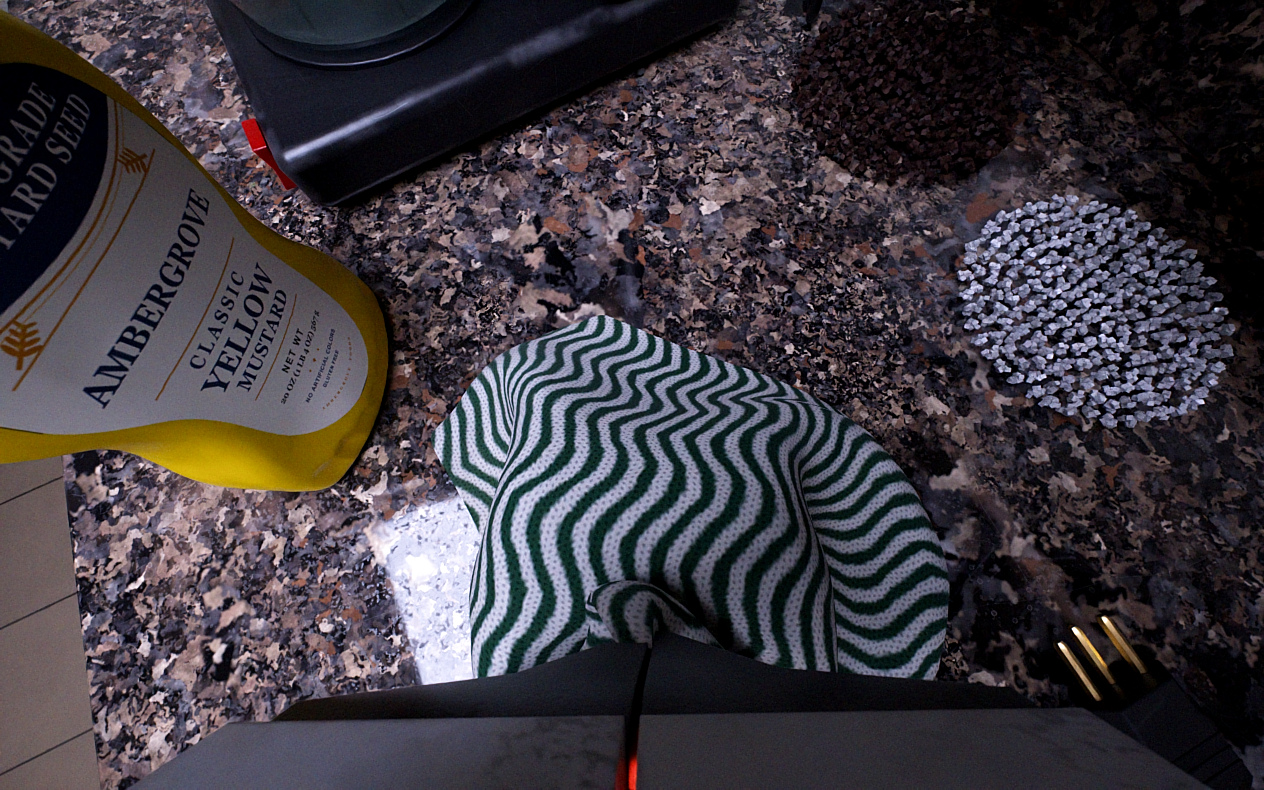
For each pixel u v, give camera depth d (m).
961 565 0.175
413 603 0.178
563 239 0.223
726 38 0.256
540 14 0.211
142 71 0.265
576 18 0.210
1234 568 0.171
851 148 0.222
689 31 0.241
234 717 0.169
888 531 0.162
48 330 0.092
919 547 0.158
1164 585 0.170
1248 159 0.208
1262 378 0.191
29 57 0.090
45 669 1.005
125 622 0.180
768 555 0.118
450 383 0.204
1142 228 0.206
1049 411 0.190
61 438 0.098
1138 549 0.174
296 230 0.230
